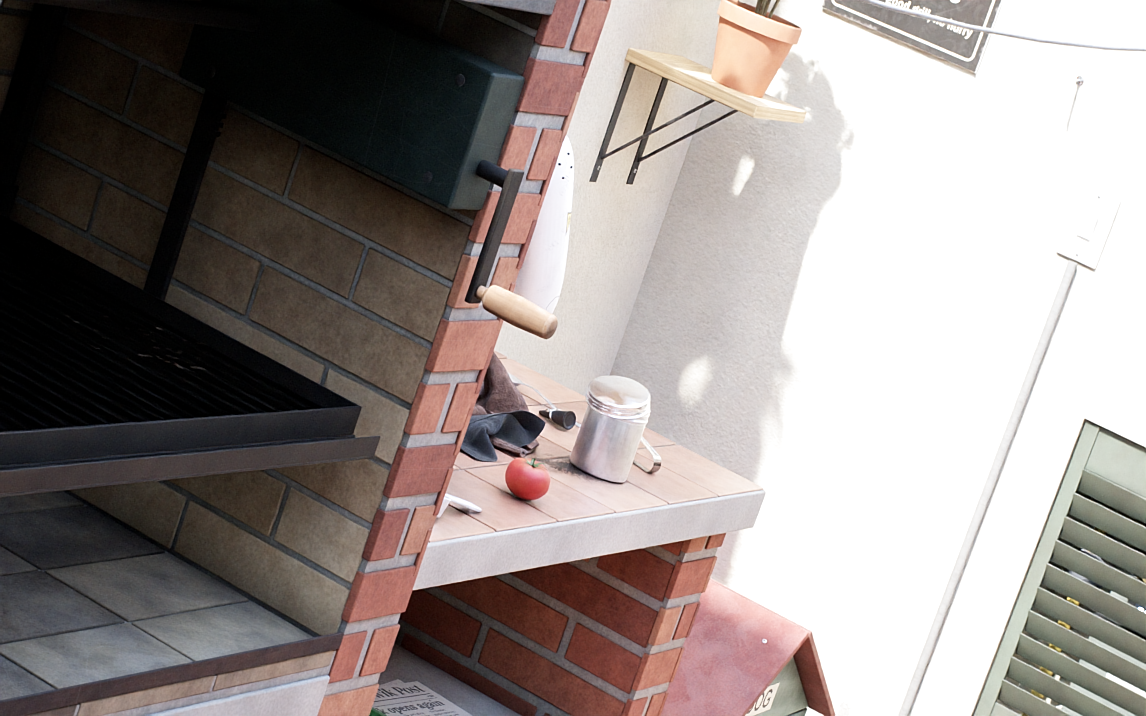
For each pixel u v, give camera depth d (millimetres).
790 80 5047
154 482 3279
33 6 3295
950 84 4913
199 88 3244
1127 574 5017
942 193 4924
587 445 4000
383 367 3138
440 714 4185
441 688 4329
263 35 3116
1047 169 4838
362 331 3149
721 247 5114
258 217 3208
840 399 5017
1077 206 4810
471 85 3000
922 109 4937
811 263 5036
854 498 5009
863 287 4993
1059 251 4826
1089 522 4839
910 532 4963
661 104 4984
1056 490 4845
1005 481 4884
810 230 5036
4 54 3284
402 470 3139
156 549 3260
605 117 4825
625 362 5205
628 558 4261
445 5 3097
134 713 2863
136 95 3280
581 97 4726
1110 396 4797
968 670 4921
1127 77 4773
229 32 3136
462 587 4390
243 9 3098
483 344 3184
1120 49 2845
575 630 4304
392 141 3045
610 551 3900
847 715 5024
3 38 3271
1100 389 4805
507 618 4356
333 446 3015
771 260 5071
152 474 2743
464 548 3523
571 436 4170
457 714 4211
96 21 3303
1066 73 4820
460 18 3087
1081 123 4810
